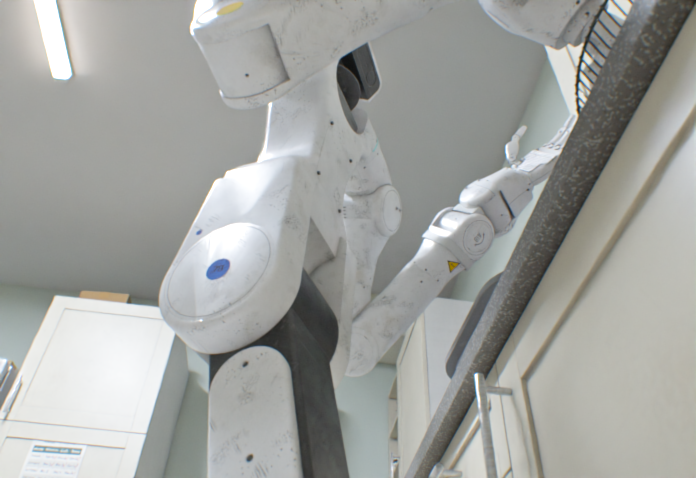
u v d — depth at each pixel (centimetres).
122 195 304.7
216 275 65.0
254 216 69.6
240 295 61.4
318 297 70.1
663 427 42.9
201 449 305.7
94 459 237.3
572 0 65.4
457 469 91.2
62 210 314.4
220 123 270.4
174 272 68.4
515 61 241.8
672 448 41.6
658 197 46.9
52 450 237.6
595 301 54.9
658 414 43.6
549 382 62.6
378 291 348.6
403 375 291.7
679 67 45.1
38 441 239.4
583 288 57.3
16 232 328.2
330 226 82.6
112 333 277.2
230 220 70.9
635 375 47.1
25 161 291.9
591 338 54.8
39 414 246.5
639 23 46.7
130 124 273.2
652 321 45.7
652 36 46.4
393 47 240.1
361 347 106.8
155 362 269.0
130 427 247.3
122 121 272.3
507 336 74.9
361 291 109.5
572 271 59.0
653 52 47.4
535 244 63.2
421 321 264.2
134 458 238.8
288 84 62.4
